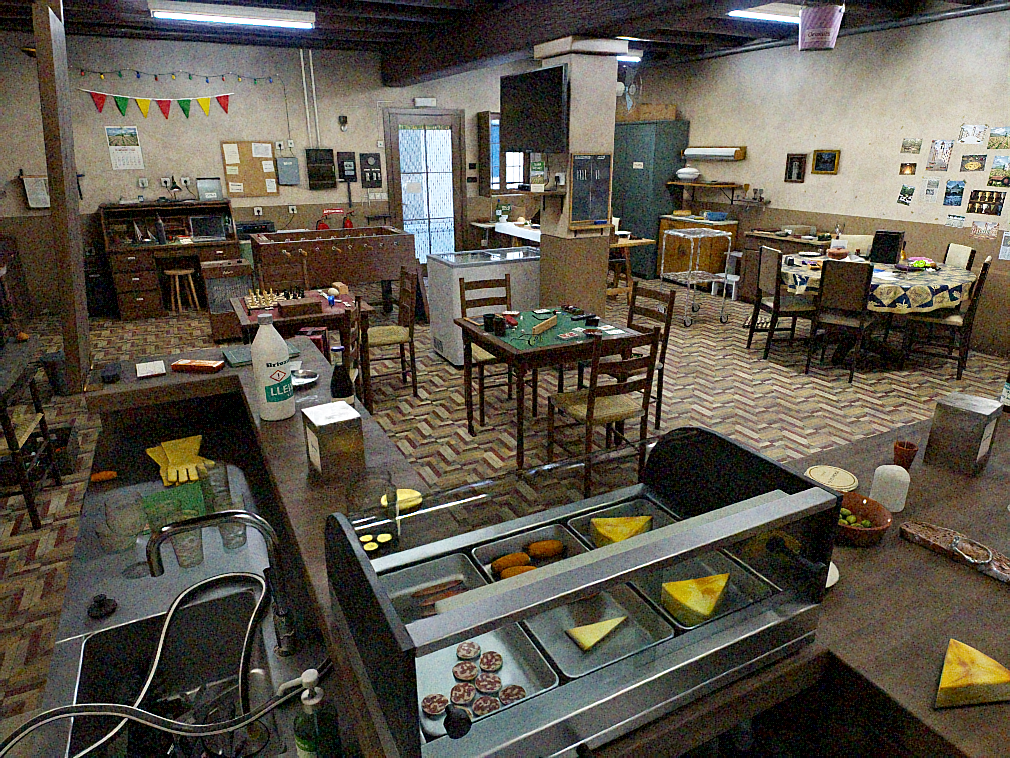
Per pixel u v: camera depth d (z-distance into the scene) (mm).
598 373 3051
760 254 5463
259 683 1322
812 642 862
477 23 5593
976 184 5435
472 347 4282
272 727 1221
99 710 1005
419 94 8144
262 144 7491
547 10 4657
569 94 4493
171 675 1276
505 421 4256
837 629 898
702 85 7942
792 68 6804
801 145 6853
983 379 4965
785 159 7055
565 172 4690
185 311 7160
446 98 8314
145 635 1228
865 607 940
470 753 634
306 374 1897
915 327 5308
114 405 1793
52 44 1526
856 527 1062
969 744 725
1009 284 5335
